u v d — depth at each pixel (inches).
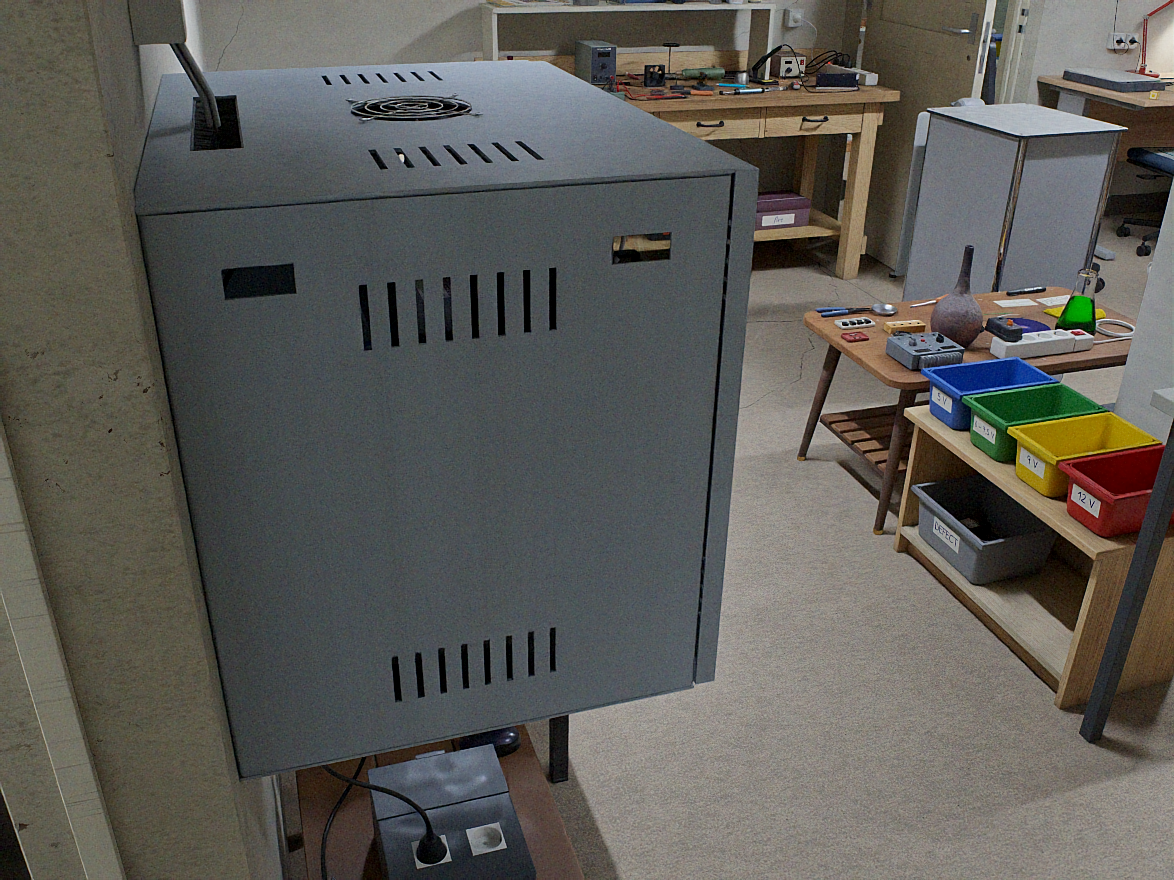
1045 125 126.92
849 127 168.17
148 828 31.96
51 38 22.09
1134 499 76.90
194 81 36.09
